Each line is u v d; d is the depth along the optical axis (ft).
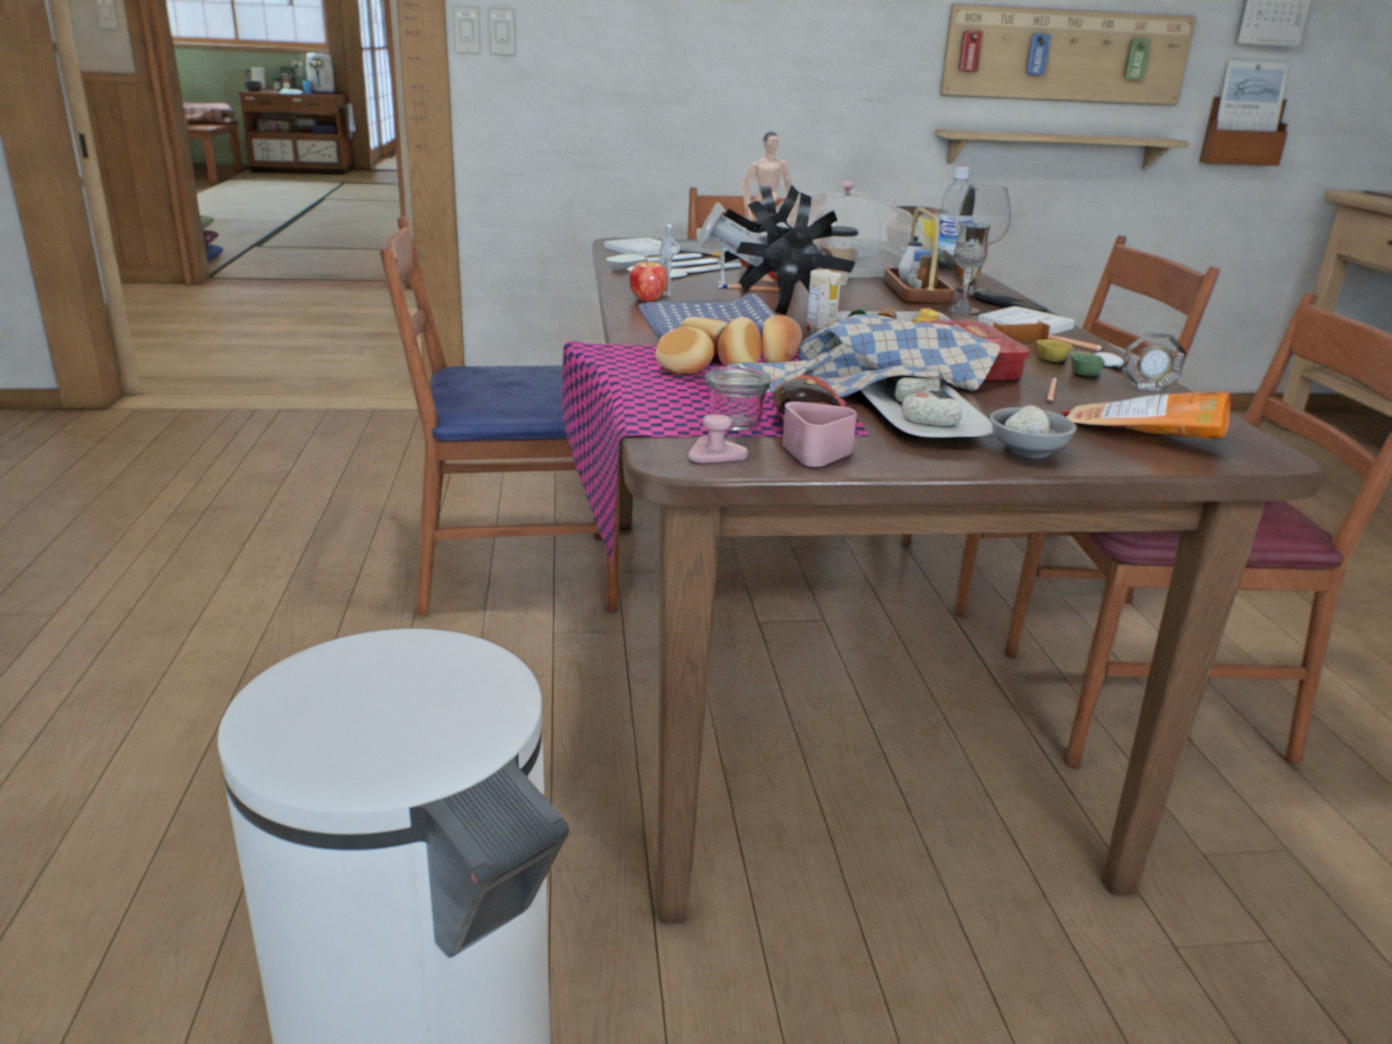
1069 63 11.028
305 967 3.202
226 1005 4.576
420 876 3.065
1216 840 5.822
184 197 16.256
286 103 28.638
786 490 3.916
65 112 10.506
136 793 5.794
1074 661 7.482
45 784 5.829
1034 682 7.208
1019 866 5.570
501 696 3.398
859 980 4.844
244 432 10.911
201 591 7.858
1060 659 7.498
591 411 5.032
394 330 14.805
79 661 6.943
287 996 3.320
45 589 7.786
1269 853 5.743
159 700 6.588
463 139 10.679
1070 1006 4.763
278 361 13.229
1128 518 4.492
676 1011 4.647
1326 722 6.919
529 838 2.950
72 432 10.703
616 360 5.210
